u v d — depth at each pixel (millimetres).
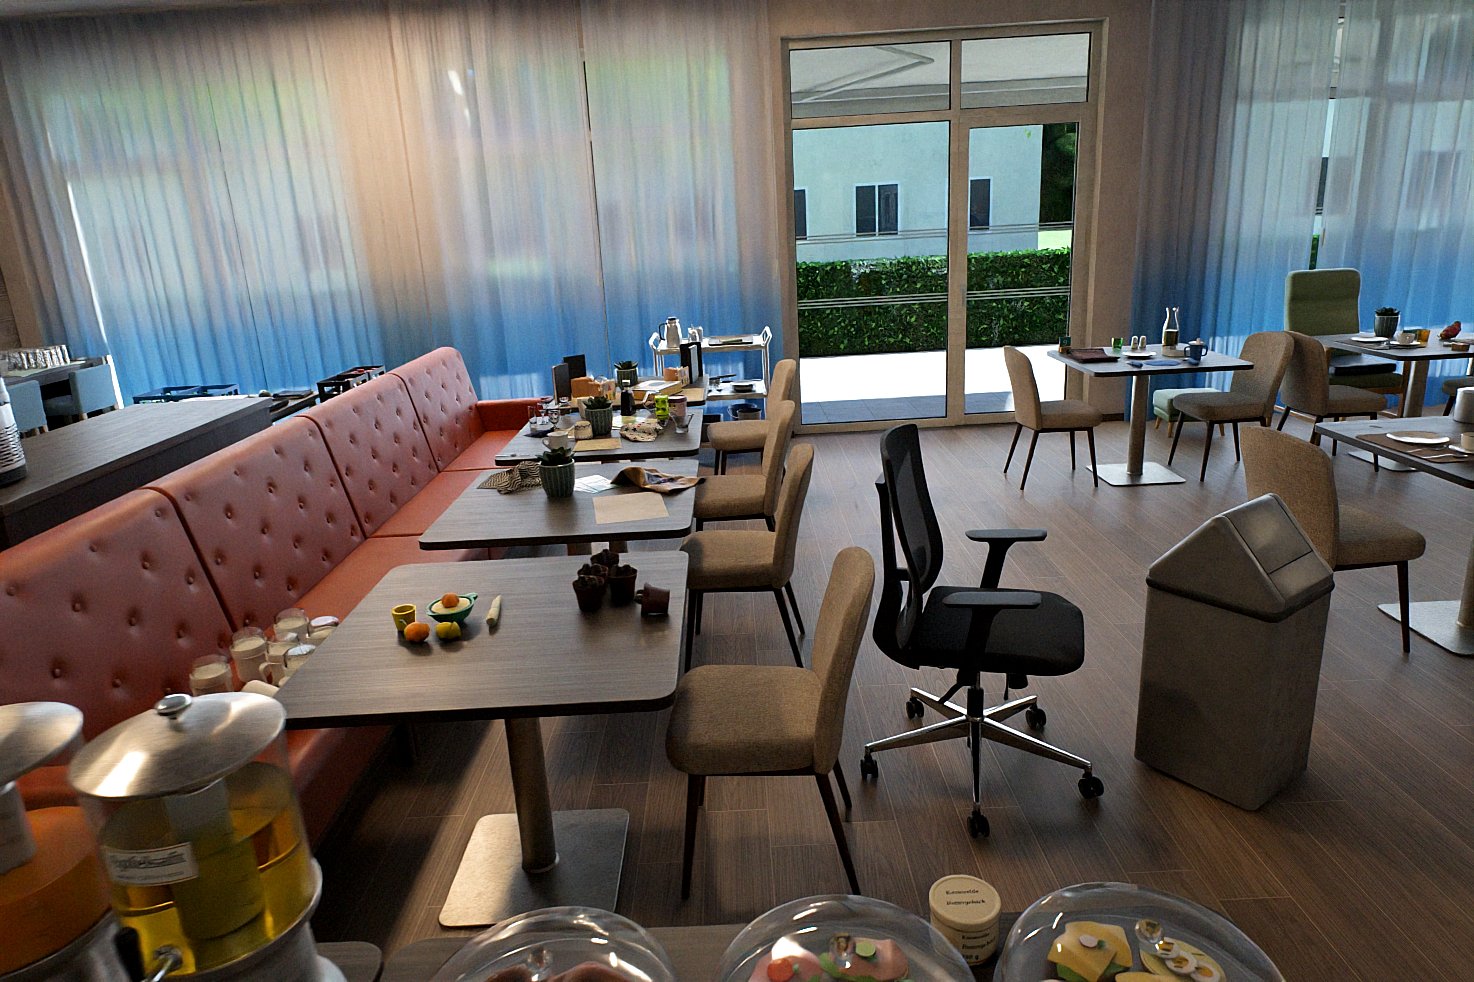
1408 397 5716
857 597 2195
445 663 2159
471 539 3012
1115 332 7081
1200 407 5577
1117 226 6863
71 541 2469
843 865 2522
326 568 3660
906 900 2382
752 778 2934
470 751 3175
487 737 3256
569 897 2445
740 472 6415
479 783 2989
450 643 2262
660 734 3213
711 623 4065
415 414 4997
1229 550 2514
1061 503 5390
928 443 6906
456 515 3274
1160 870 2437
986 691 3374
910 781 2873
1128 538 4786
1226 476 5718
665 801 2843
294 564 3441
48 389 7150
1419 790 2696
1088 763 2739
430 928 2379
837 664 2194
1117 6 6450
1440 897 2293
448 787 2977
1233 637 2555
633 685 2008
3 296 6951
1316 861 2438
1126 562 4477
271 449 3521
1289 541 2606
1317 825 2574
